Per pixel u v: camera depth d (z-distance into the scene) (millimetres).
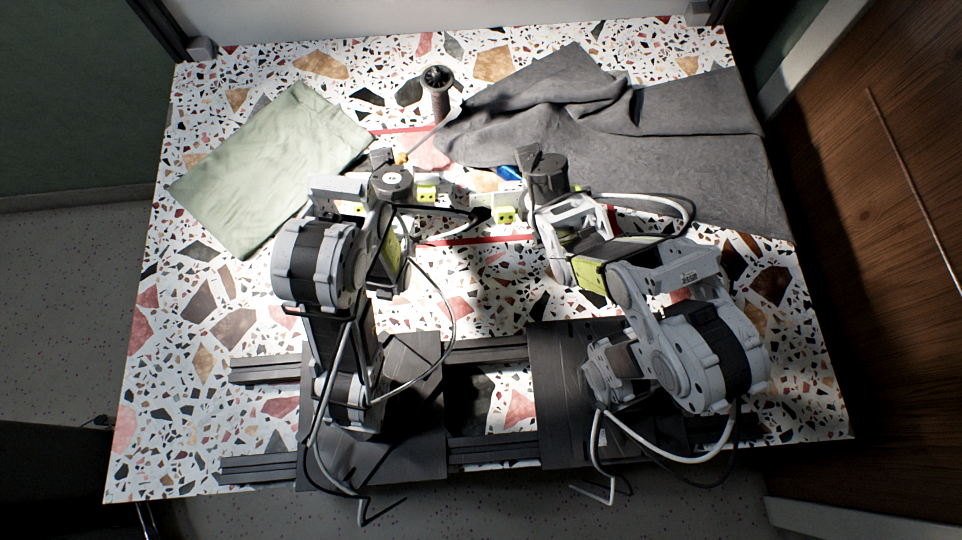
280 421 831
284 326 887
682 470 1527
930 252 883
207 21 1045
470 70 1081
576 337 819
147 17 980
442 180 987
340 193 514
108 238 1814
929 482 944
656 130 1001
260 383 846
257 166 982
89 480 1247
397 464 764
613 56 1090
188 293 910
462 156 974
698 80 1061
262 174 979
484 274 918
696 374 405
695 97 1045
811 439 814
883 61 947
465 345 832
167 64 1291
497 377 853
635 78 1069
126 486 799
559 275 648
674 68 1077
